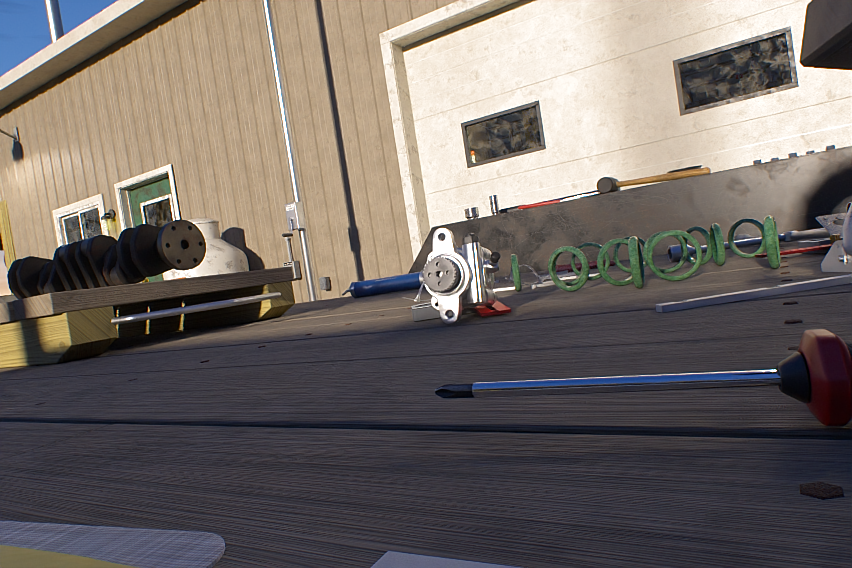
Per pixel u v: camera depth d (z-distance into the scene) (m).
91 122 6.888
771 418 0.211
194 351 0.885
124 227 6.720
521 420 0.256
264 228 5.599
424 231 4.742
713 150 3.696
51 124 7.337
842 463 0.166
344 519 0.180
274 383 0.461
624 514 0.156
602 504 0.164
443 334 0.620
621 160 3.990
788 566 0.122
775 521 0.141
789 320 0.392
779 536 0.134
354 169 4.976
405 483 0.203
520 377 0.344
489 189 4.515
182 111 6.036
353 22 4.826
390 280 1.996
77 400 0.536
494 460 0.212
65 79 7.076
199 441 0.309
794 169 1.631
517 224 2.071
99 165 6.893
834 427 0.193
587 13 4.007
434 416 0.286
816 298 0.478
